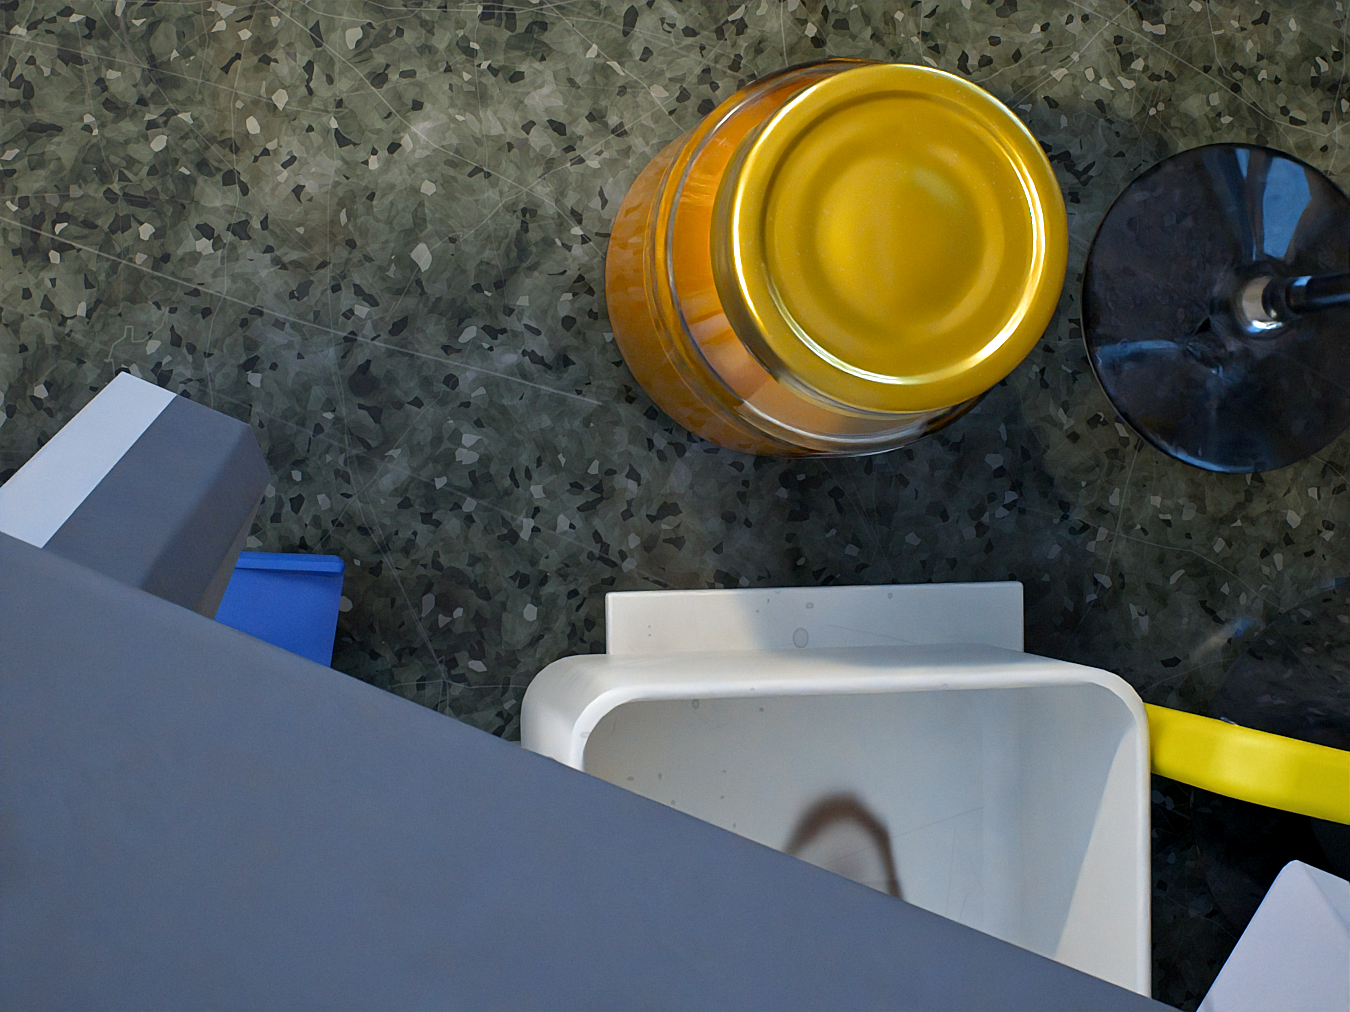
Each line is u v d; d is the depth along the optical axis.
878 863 0.503
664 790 0.495
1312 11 0.522
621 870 0.061
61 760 0.054
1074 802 0.468
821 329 0.402
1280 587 0.521
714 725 0.497
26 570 0.062
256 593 0.464
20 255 0.476
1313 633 0.489
